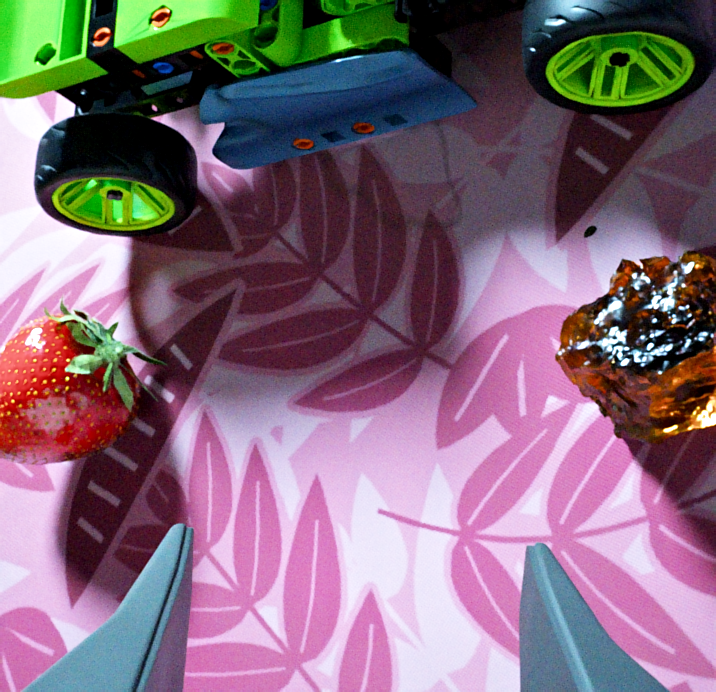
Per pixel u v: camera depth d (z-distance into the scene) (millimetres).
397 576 415
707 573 372
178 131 509
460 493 413
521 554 398
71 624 467
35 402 447
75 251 516
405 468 424
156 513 464
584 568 388
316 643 421
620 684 188
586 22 380
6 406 453
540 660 208
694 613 370
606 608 382
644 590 379
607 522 389
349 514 429
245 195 485
